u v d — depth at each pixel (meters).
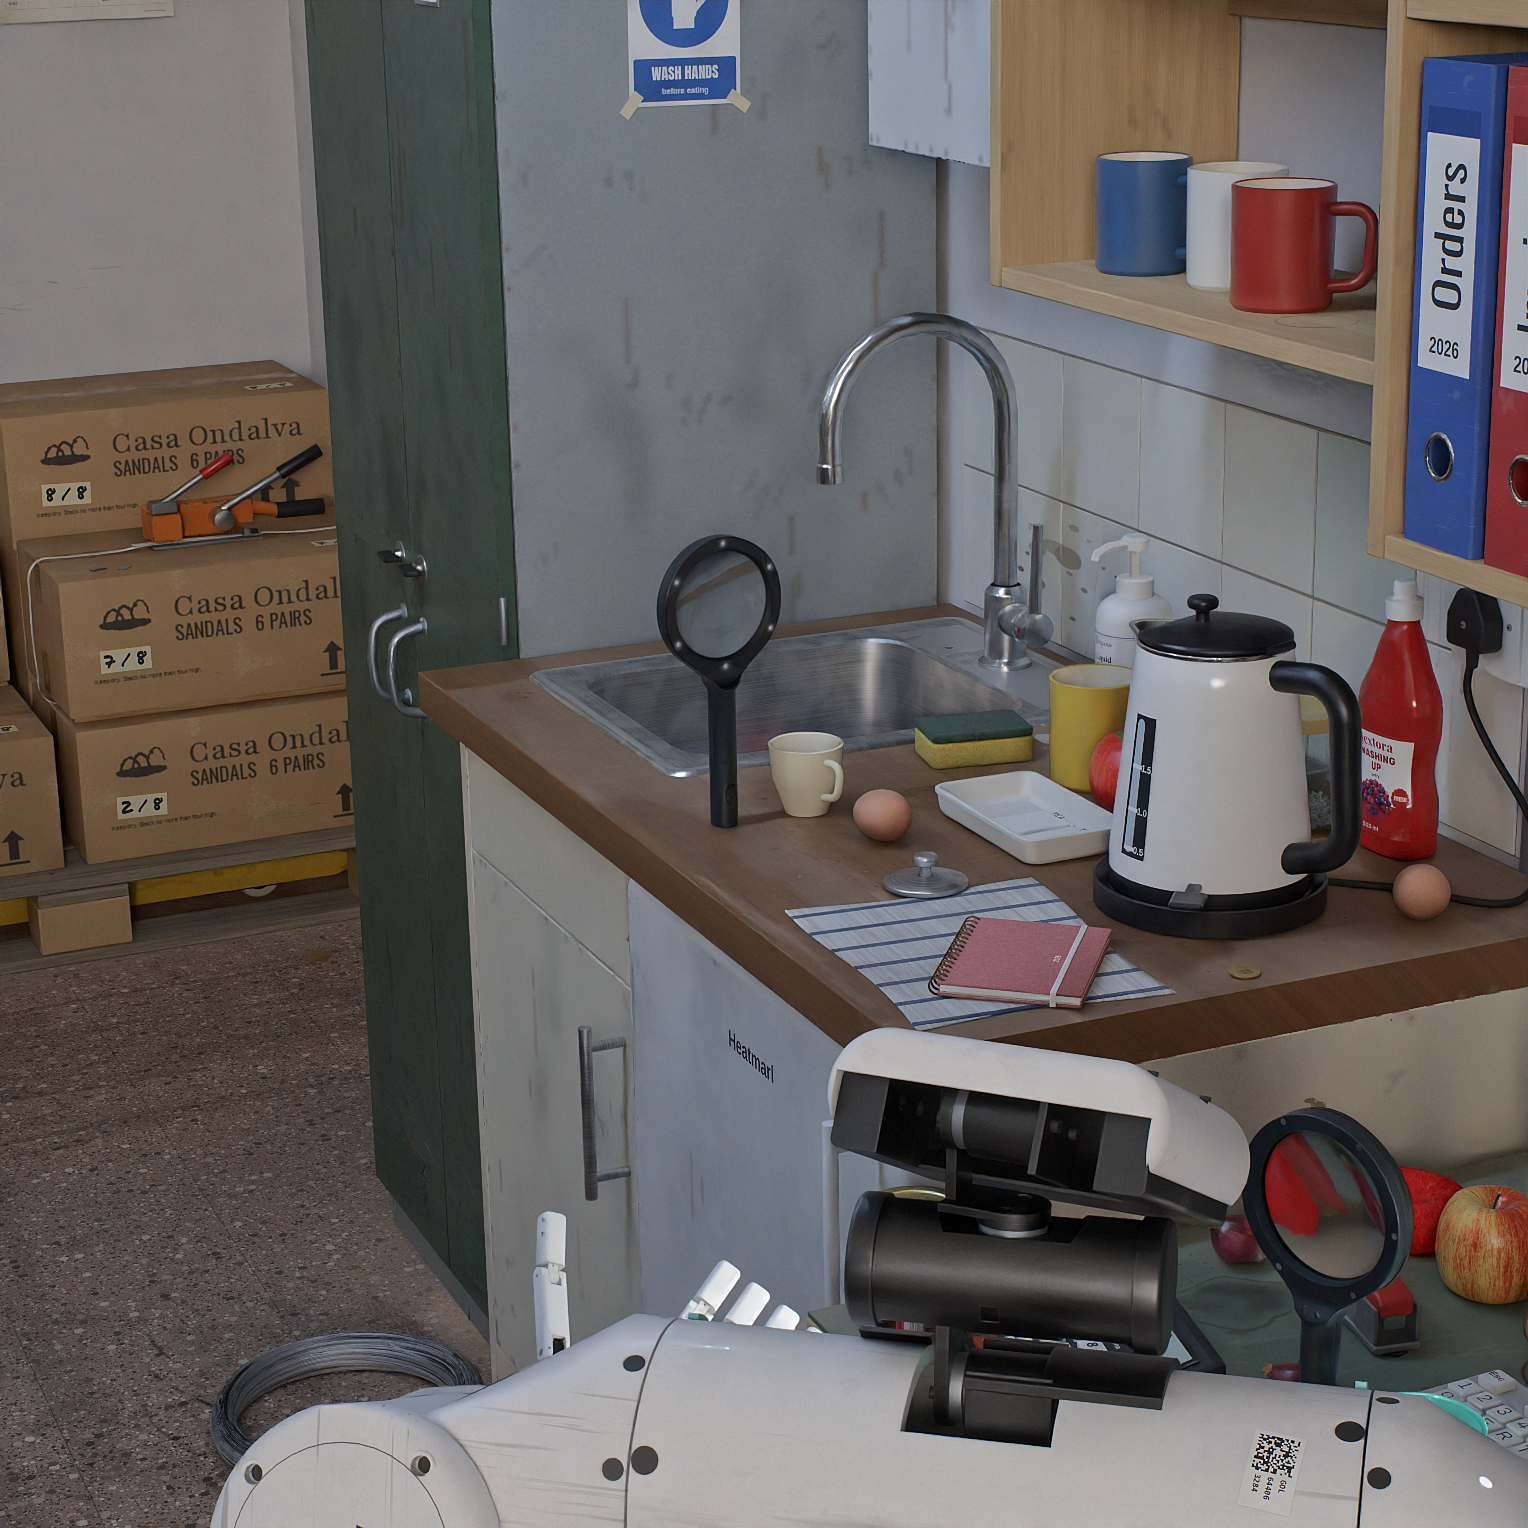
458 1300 3.752
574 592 3.197
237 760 4.979
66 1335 3.699
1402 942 2.324
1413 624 2.466
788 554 3.286
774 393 3.230
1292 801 2.347
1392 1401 1.055
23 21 5.289
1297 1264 1.839
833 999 2.255
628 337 3.147
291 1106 4.346
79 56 5.360
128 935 4.931
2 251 5.395
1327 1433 1.038
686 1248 2.663
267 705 4.986
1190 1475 1.035
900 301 3.260
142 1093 4.401
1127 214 2.588
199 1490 3.349
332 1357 3.579
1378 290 2.079
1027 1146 1.054
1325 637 2.710
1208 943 2.330
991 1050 1.052
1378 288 2.079
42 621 4.964
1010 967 2.255
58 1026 4.654
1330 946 2.319
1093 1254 1.054
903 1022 2.191
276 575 4.929
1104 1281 1.050
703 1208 2.610
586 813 2.702
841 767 2.608
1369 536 2.128
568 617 3.202
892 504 3.320
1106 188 2.595
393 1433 1.081
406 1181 3.799
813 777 2.621
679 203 3.131
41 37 5.326
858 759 2.800
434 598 3.374
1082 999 2.217
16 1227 3.988
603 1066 2.878
